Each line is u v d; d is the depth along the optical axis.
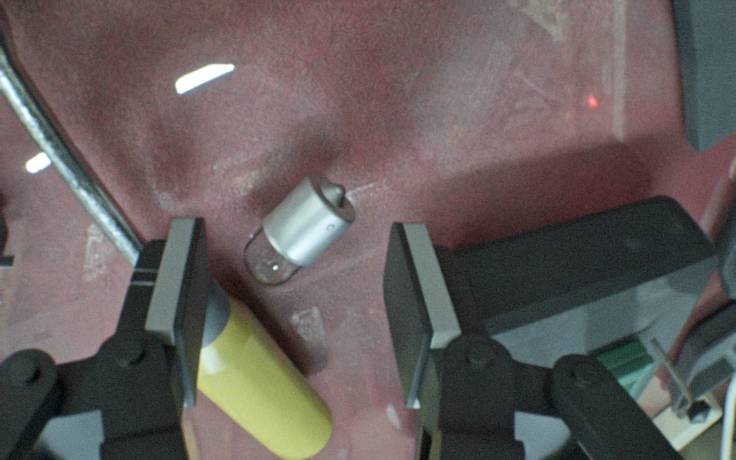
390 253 0.130
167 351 0.091
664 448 0.078
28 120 0.093
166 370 0.082
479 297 0.150
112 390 0.076
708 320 0.292
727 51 0.138
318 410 0.180
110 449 0.063
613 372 0.164
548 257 0.159
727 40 0.135
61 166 0.102
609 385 0.089
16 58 0.087
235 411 0.156
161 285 0.099
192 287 0.104
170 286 0.099
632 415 0.084
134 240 0.120
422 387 0.104
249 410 0.157
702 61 0.138
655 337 0.178
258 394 0.153
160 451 0.064
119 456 0.062
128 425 0.072
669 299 0.162
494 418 0.082
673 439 0.373
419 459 0.096
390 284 0.129
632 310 0.157
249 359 0.147
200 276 0.115
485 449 0.071
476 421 0.081
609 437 0.080
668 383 0.343
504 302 0.148
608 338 0.164
